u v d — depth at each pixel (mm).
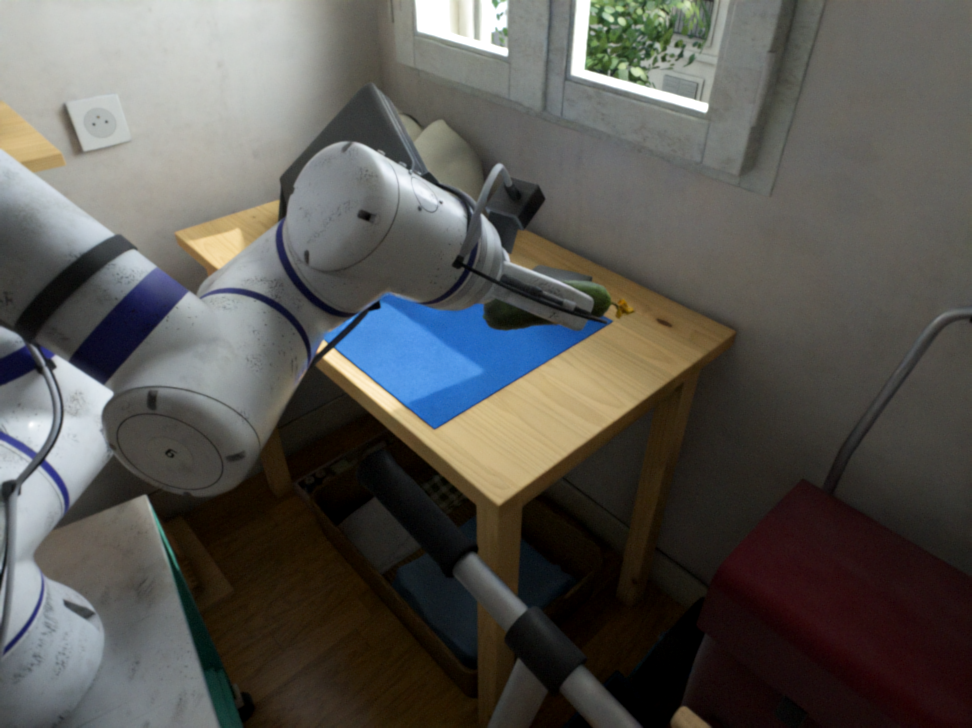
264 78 1350
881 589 826
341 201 488
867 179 863
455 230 548
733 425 1195
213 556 1599
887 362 943
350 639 1438
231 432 434
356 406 1949
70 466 698
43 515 669
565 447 861
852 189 881
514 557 951
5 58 1062
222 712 1104
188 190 1347
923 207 830
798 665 811
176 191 1332
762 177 960
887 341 931
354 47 1452
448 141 1294
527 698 470
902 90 795
